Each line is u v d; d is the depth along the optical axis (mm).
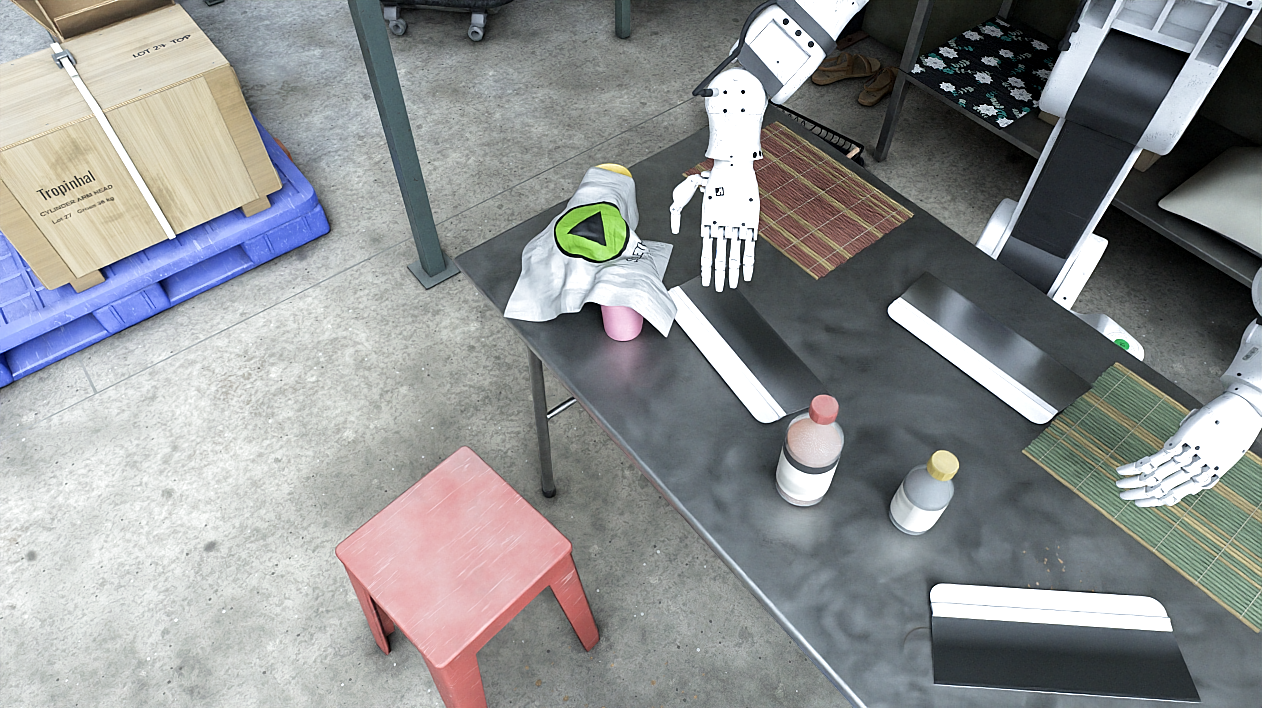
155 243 2143
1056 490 1121
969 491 1120
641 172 1507
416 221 2167
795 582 1043
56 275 2029
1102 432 1173
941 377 1233
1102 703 957
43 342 2169
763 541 1077
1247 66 2144
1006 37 2489
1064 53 1227
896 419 1189
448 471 1462
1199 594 1034
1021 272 1573
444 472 1461
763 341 1271
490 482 1449
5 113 1850
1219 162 2086
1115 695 961
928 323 1286
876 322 1297
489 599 1323
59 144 1849
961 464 1145
